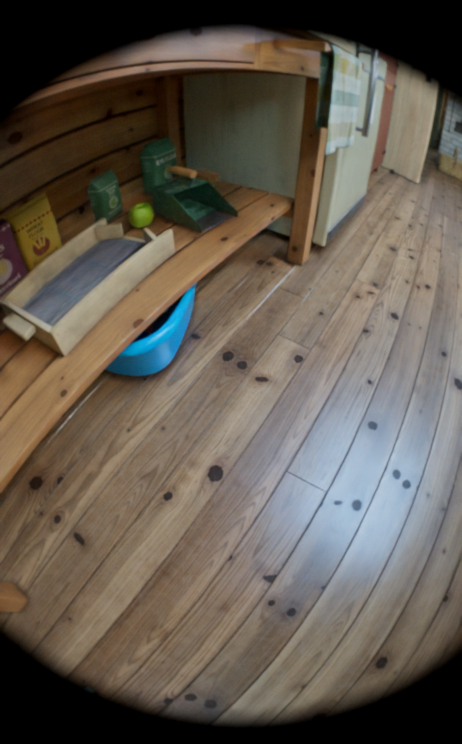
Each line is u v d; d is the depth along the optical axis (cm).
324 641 42.5
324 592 49.0
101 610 44.5
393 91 119.6
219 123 82.9
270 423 70.0
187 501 59.6
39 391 47.3
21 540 50.4
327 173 81.2
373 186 159.2
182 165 110.8
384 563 51.6
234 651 41.6
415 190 168.3
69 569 48.7
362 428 69.4
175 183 75.9
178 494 60.4
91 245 70.1
